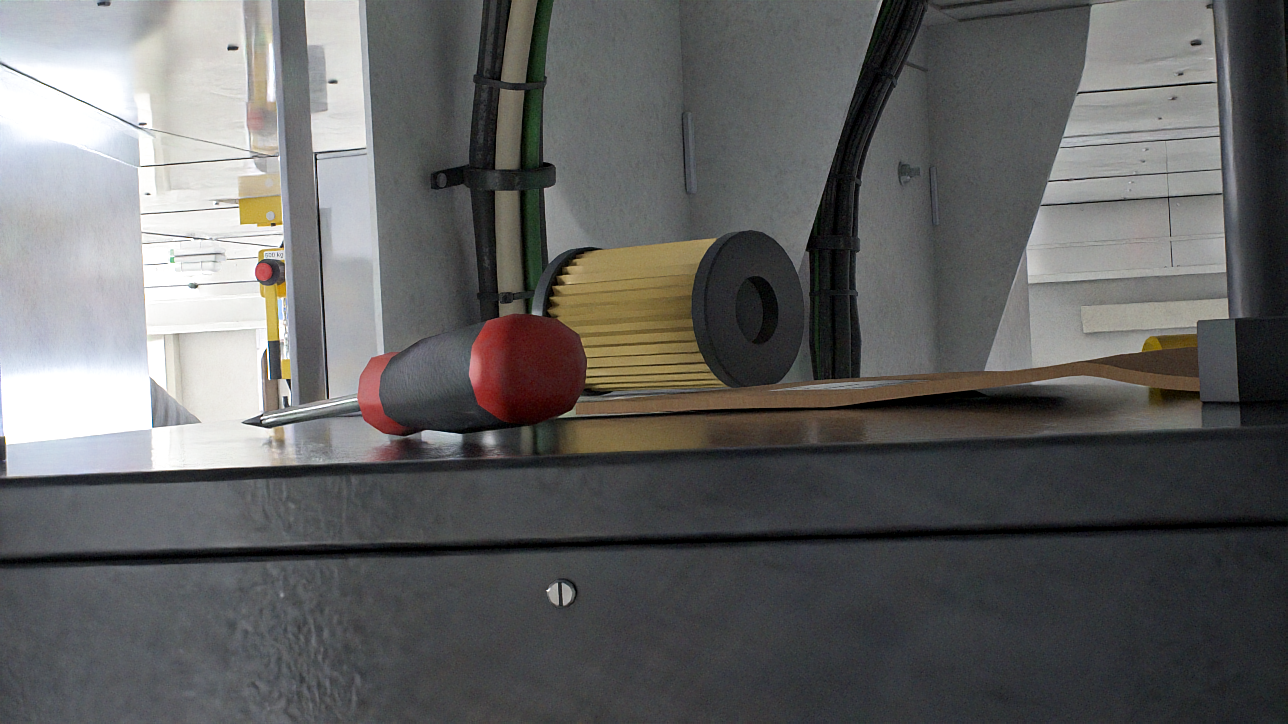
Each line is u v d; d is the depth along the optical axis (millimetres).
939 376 768
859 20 1611
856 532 409
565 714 423
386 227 1243
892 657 407
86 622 448
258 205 4306
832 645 410
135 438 691
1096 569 398
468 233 1337
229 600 440
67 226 2653
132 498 445
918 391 606
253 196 4219
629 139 1579
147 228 4973
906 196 2255
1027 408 542
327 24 2156
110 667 447
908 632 406
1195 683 394
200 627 442
